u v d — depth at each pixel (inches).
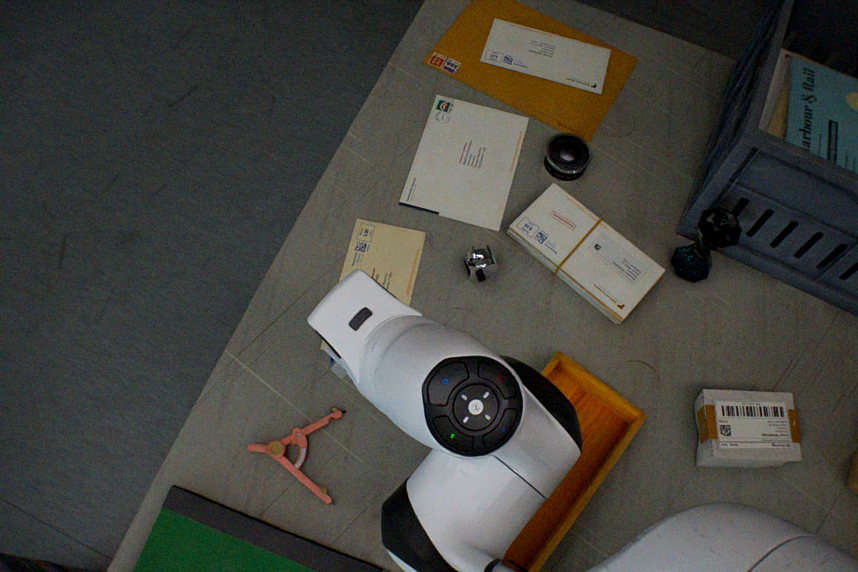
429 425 19.78
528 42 52.53
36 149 83.97
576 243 44.82
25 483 68.26
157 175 82.89
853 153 41.68
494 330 43.55
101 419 71.22
